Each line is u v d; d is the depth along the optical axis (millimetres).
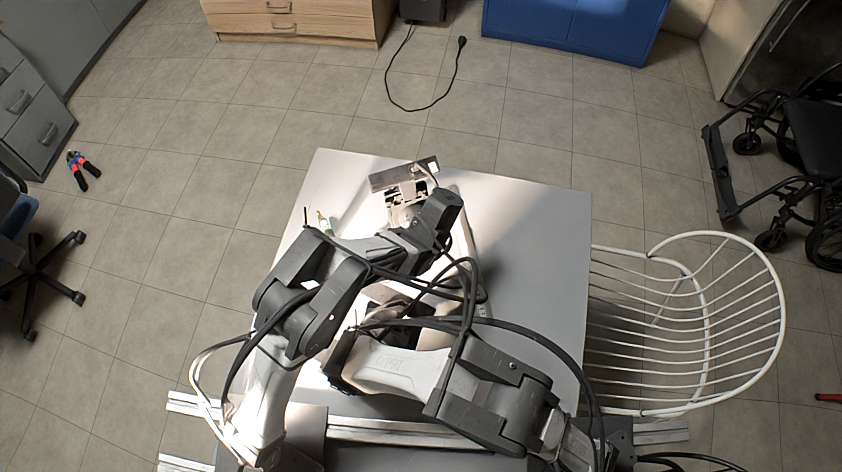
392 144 2040
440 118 2105
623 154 2001
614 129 2070
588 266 950
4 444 1422
